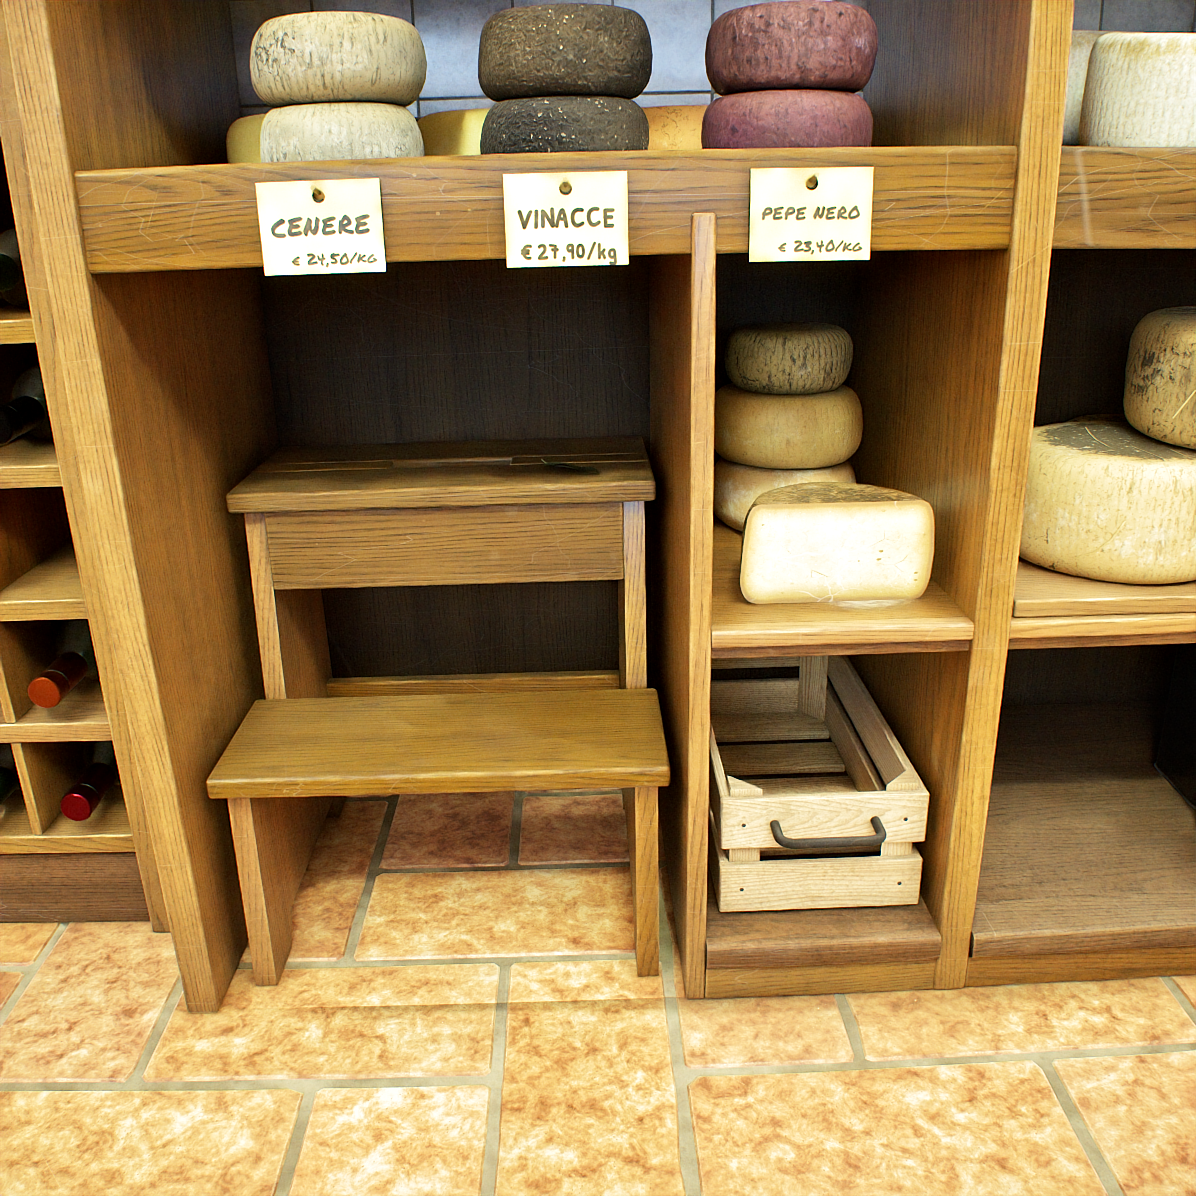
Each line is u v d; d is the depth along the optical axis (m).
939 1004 0.970
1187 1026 0.930
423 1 1.090
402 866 1.197
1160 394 0.897
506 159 0.737
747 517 0.888
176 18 0.932
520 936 1.079
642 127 0.796
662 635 1.148
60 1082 0.903
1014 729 1.324
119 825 1.080
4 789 1.071
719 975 0.975
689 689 0.877
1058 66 0.717
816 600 0.912
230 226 0.748
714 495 1.114
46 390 0.898
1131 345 0.948
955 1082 0.882
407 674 1.351
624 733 0.988
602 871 1.180
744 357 1.048
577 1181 0.802
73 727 1.021
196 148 0.982
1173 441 0.898
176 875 0.925
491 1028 0.958
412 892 1.151
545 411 1.241
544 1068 0.911
